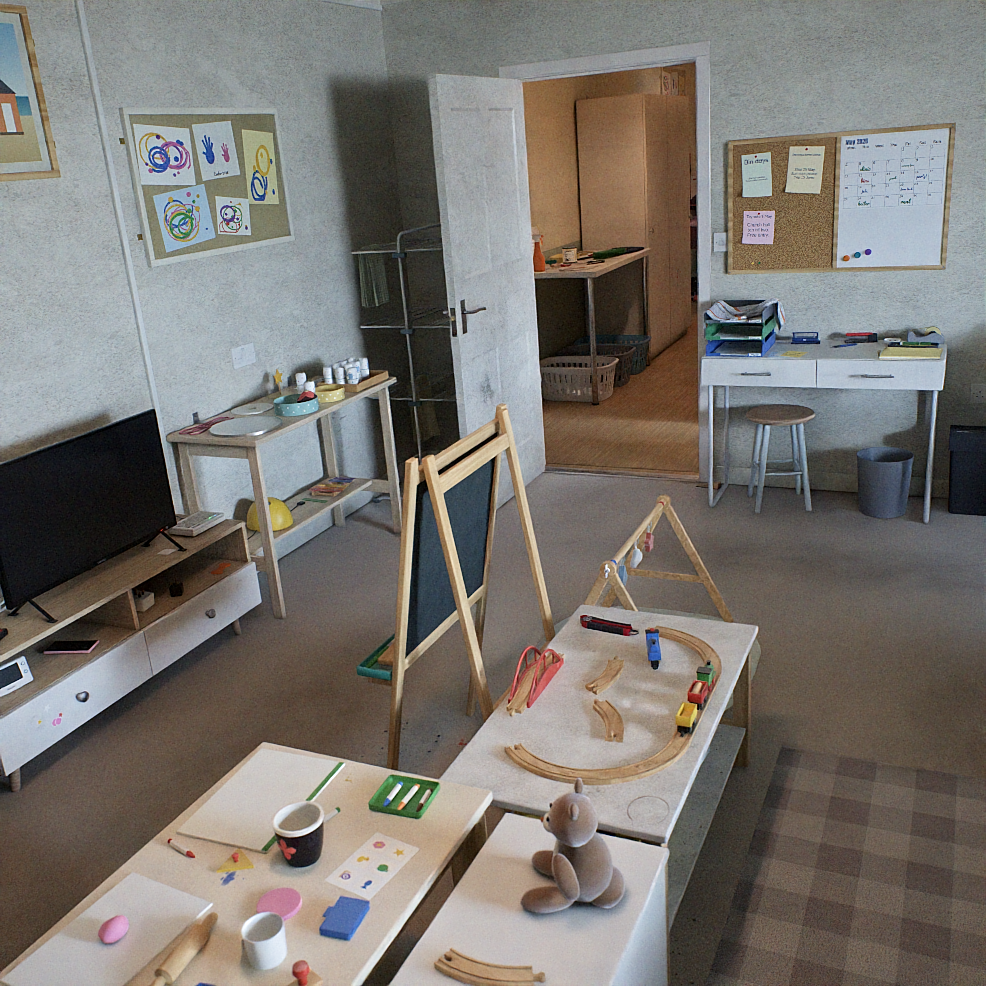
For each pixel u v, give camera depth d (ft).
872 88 13.927
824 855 8.006
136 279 12.133
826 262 14.881
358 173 16.320
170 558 11.323
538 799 6.761
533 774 7.035
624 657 8.524
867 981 6.801
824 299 15.108
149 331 12.386
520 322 16.599
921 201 14.087
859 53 13.855
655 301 25.979
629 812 6.553
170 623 11.210
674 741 7.213
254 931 5.378
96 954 5.430
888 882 7.667
